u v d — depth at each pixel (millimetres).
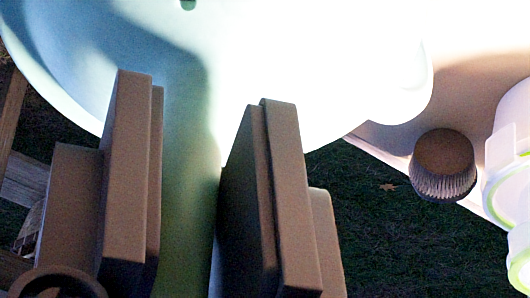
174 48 165
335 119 200
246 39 165
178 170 150
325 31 169
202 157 153
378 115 216
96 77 175
